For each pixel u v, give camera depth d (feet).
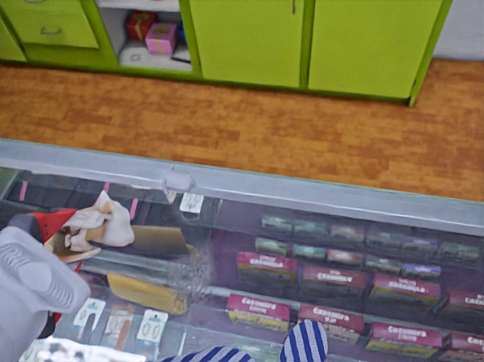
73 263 1.703
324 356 2.028
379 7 5.569
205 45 6.695
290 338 2.085
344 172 6.385
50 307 1.156
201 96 7.497
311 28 6.118
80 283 1.179
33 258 1.122
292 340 2.079
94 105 7.555
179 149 6.855
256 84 7.467
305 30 6.166
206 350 2.081
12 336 1.077
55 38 7.250
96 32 7.033
